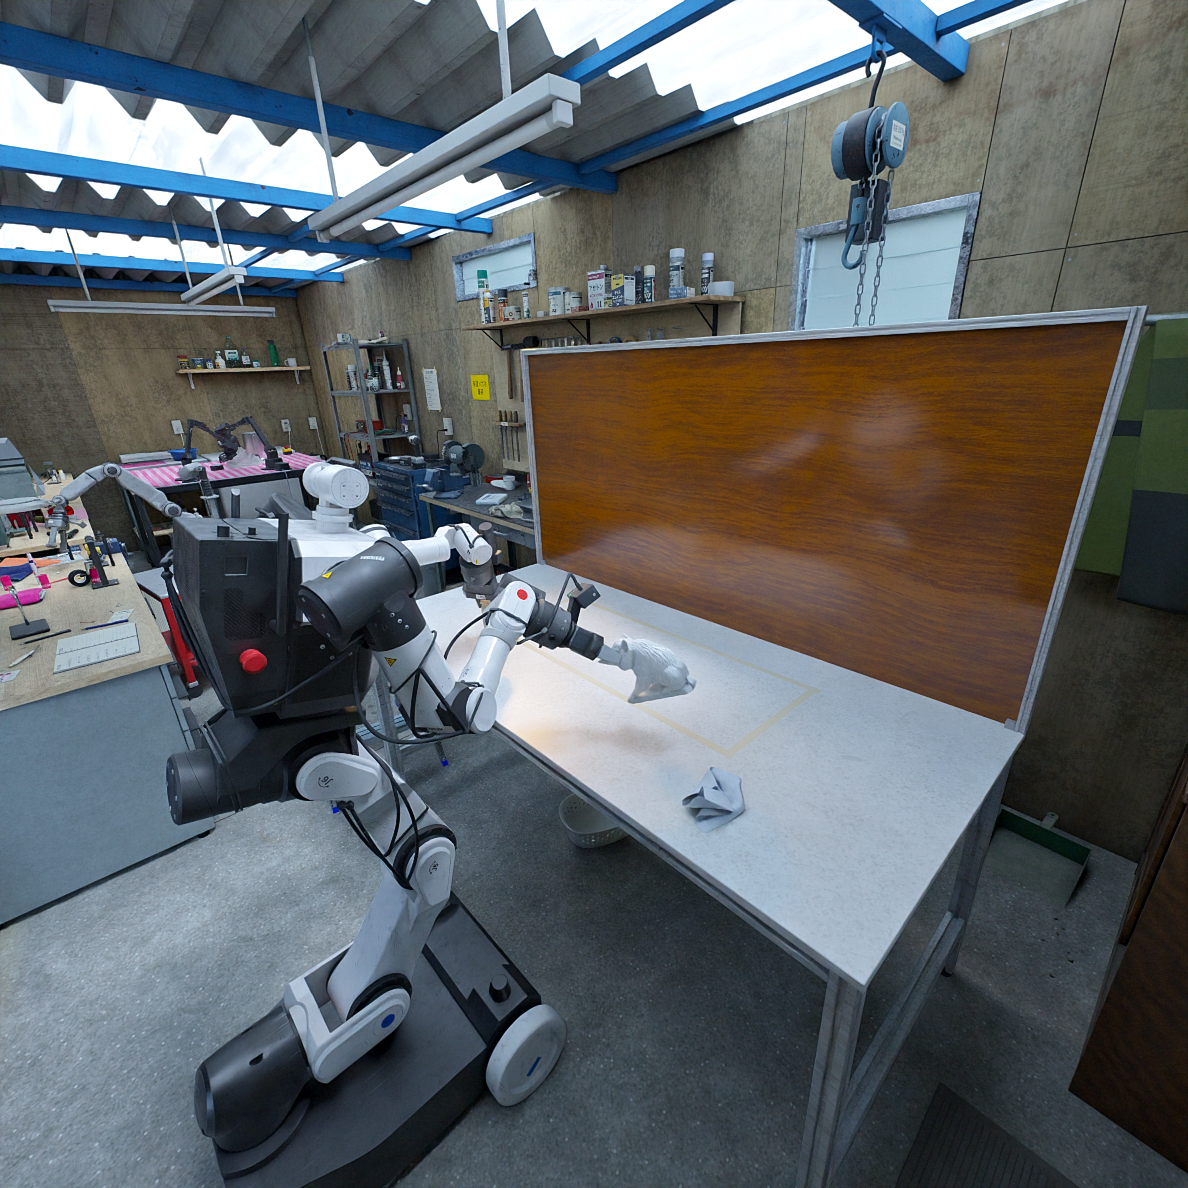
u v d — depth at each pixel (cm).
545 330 324.8
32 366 492.1
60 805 181.6
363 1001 122.2
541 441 229.1
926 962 138.4
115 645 194.2
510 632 109.6
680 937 170.1
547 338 322.5
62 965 169.2
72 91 188.6
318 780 101.1
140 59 157.2
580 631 119.3
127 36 157.5
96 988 162.5
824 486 149.1
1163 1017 114.6
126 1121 133.4
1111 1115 127.1
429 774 241.9
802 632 165.8
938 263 188.3
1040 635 121.7
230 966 166.8
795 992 154.5
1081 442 110.0
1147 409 148.0
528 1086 133.7
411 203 309.2
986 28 159.0
